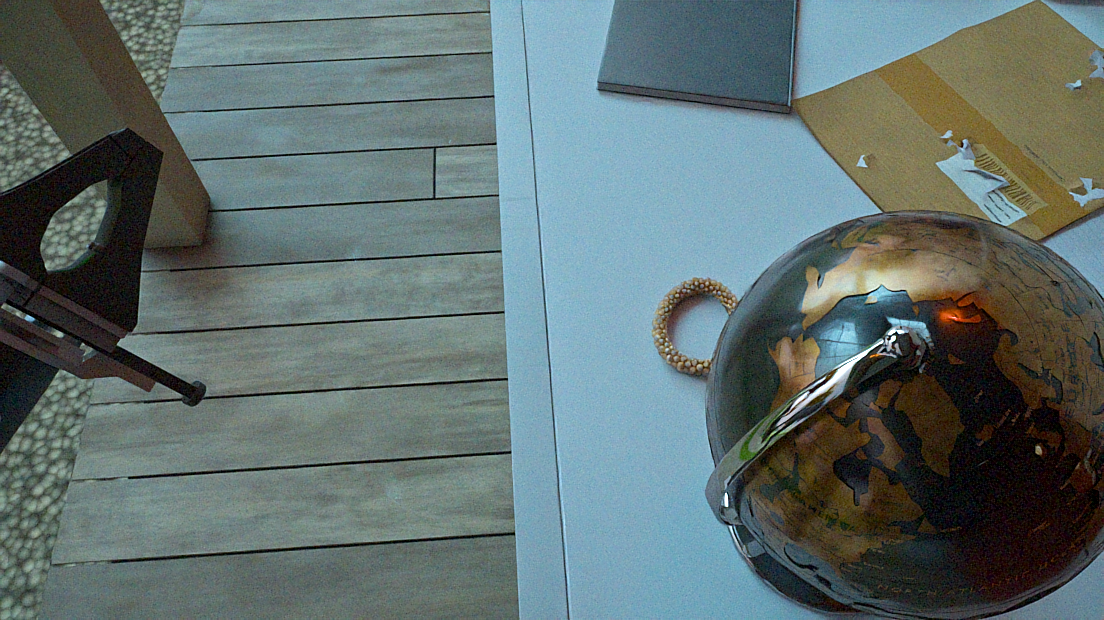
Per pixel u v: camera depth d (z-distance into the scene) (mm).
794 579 522
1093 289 367
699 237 666
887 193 684
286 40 1974
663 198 687
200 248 1667
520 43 785
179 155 1590
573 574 532
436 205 1722
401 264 1647
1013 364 327
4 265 345
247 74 1916
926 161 700
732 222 674
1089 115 727
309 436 1462
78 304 375
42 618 1307
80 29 1256
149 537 1372
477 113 1854
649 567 534
